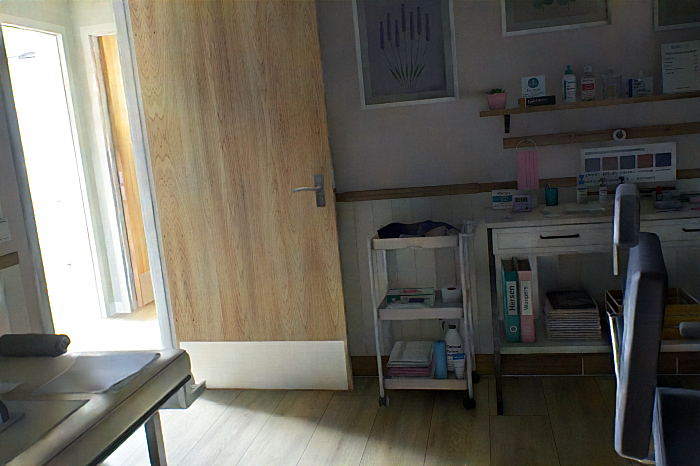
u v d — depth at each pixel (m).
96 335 4.441
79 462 1.374
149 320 4.696
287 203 2.990
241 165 3.009
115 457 2.672
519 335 2.740
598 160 2.864
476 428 2.637
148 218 3.224
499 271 3.046
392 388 2.884
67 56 4.566
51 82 4.924
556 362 3.068
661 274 1.224
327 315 3.048
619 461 2.300
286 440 2.683
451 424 2.691
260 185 3.005
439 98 2.932
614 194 2.880
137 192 5.069
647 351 1.251
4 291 2.128
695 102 2.750
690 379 2.907
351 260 3.183
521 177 2.898
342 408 2.938
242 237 3.076
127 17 3.052
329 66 3.033
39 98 7.235
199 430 2.849
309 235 2.994
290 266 3.046
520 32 2.811
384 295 3.182
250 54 2.900
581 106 2.684
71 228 5.122
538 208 2.824
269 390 3.196
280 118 2.922
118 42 3.082
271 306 3.108
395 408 2.889
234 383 3.234
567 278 2.989
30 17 4.225
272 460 2.530
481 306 3.095
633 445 1.296
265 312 3.121
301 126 2.906
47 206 7.468
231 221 3.074
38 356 1.928
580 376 3.047
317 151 2.910
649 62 2.757
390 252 3.136
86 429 1.427
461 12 2.872
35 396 1.628
